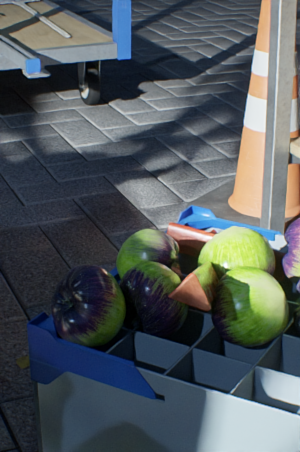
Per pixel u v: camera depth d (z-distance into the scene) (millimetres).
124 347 940
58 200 1952
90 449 942
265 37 1707
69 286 909
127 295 940
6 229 1808
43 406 954
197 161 2183
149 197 1963
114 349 921
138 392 873
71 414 936
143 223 1831
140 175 2086
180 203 1931
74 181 2049
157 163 2162
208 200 1886
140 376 864
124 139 2330
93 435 931
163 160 2181
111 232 1788
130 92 2746
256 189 1800
